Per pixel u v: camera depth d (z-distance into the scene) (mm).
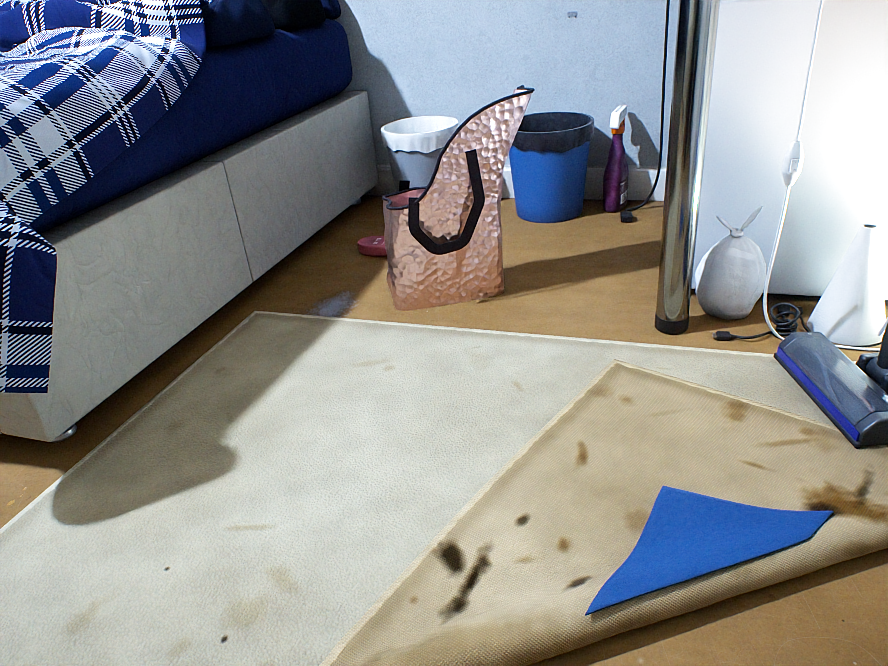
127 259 1207
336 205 1919
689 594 744
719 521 855
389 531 908
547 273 1579
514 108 1313
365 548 886
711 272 1275
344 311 1503
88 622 823
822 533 796
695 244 1214
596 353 1246
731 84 1188
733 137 1229
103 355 1174
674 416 1053
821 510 850
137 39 1239
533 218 1865
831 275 1292
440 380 1215
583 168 1811
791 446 970
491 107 1292
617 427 1043
